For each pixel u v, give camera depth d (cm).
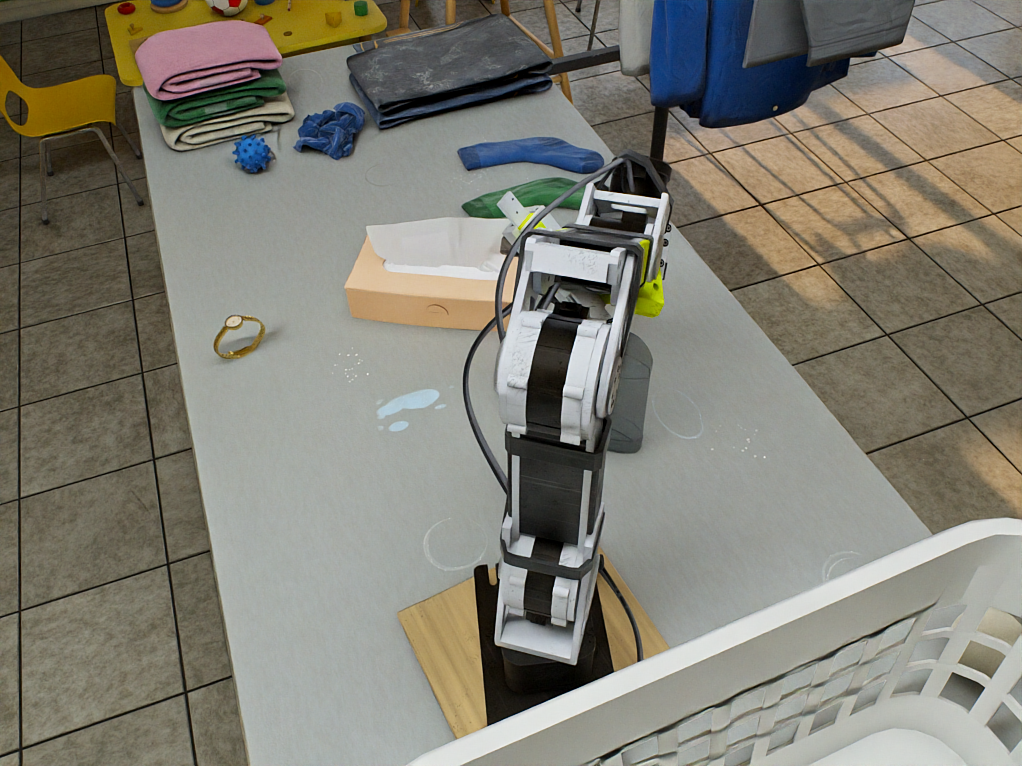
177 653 182.5
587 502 68.7
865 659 71.3
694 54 147.0
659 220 79.2
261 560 97.1
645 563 95.3
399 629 91.0
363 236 135.5
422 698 86.0
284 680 87.7
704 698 63.6
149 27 267.1
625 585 92.3
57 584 194.5
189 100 148.7
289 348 119.4
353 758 82.3
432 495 102.3
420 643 88.7
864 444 213.6
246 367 117.3
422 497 102.2
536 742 57.6
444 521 99.8
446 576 95.0
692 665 59.5
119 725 172.6
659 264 81.6
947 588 68.8
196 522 204.5
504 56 160.0
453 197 141.6
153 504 208.4
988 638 72.6
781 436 106.5
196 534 202.3
